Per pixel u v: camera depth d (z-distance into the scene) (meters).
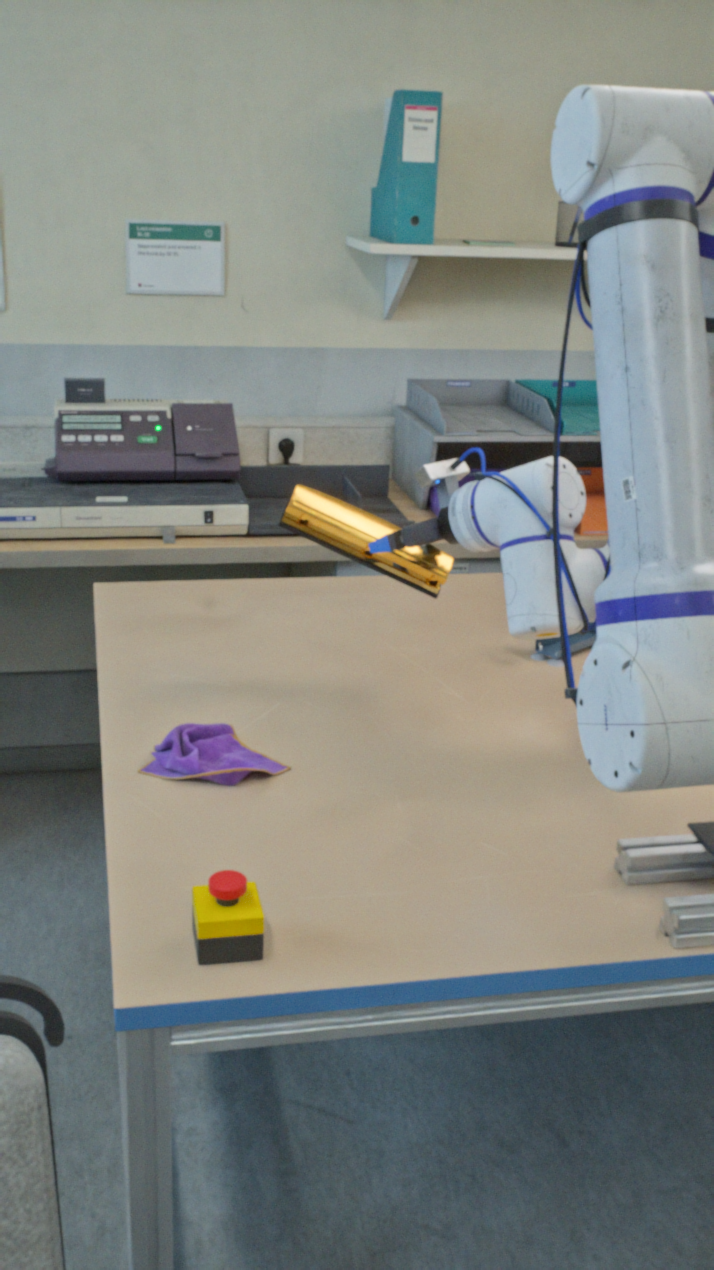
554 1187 2.030
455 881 1.466
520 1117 2.176
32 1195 0.883
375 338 3.074
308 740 1.802
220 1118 2.144
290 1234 1.920
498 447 3.120
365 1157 2.074
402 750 1.784
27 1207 0.882
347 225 2.965
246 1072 2.254
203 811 1.597
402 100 2.643
